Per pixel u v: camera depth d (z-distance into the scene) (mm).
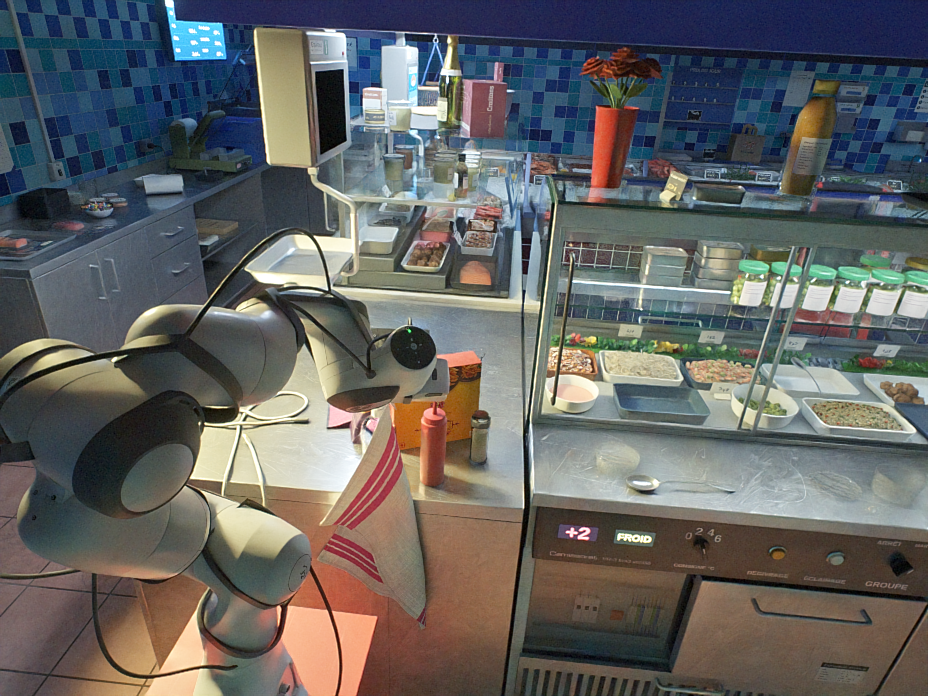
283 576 741
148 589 1463
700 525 1248
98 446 477
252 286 4627
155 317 565
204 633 817
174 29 4037
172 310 572
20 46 2878
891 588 1284
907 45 1114
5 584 2071
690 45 1143
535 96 5378
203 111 4653
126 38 3670
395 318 2081
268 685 877
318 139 1517
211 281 4393
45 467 500
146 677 755
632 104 5342
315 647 1036
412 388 917
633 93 1234
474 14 1150
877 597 1288
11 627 1925
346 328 871
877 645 1353
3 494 2468
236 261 4773
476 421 1313
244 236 4669
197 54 4353
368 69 5392
